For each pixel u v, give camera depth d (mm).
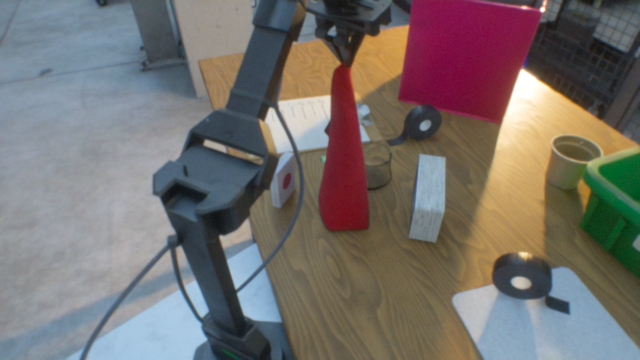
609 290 679
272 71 433
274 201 813
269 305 804
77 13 3754
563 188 852
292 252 739
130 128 2430
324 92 1143
